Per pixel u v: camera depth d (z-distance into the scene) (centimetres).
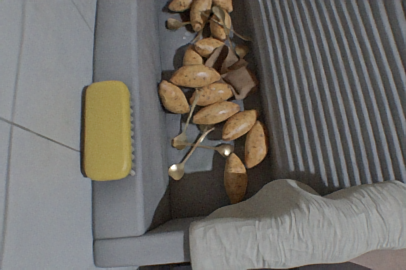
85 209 31.4
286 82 54.1
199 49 59.9
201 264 30.1
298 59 53.0
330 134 48.0
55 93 26.8
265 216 33.3
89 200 32.8
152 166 41.3
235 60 63.7
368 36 45.7
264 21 58.9
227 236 30.8
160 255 31.2
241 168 55.0
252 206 43.8
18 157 20.0
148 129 40.9
